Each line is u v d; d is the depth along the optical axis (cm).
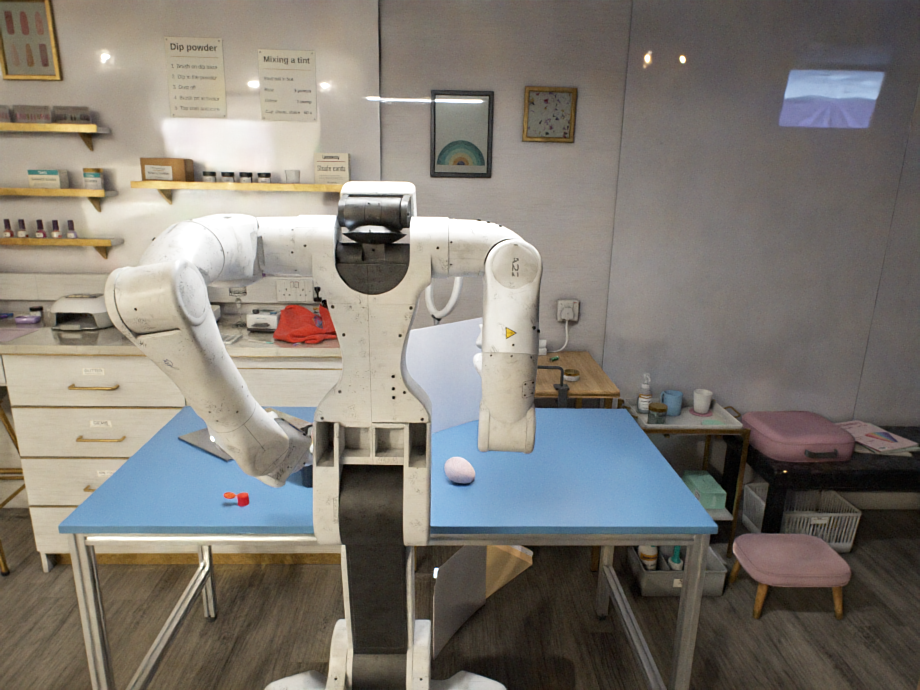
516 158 257.2
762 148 258.1
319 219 106.4
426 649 129.9
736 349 280.8
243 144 250.7
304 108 247.5
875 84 252.7
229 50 241.5
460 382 187.6
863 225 267.6
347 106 248.0
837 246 269.7
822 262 271.4
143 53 241.0
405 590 122.0
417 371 175.6
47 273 259.3
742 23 245.3
